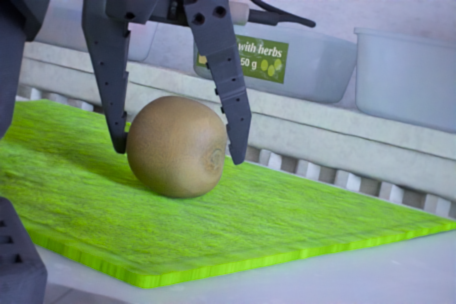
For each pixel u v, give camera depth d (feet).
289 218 1.316
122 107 1.275
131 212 1.125
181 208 1.222
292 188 1.646
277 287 0.942
